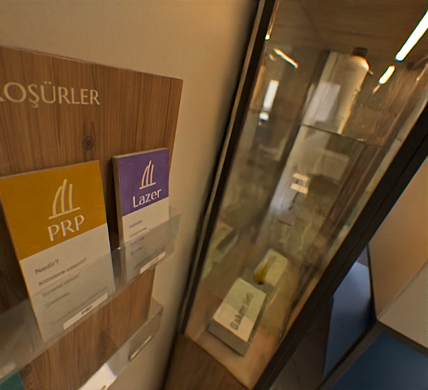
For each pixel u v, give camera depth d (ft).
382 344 5.059
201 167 1.822
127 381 2.392
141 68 0.993
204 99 1.477
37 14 0.641
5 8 0.586
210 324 3.041
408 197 3.847
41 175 0.757
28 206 0.745
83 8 0.726
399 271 2.996
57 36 0.700
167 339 2.976
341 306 5.774
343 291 6.268
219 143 1.914
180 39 1.108
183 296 2.797
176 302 2.669
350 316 5.555
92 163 0.900
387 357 4.807
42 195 0.773
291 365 4.951
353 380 4.243
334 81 1.728
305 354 5.234
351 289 6.408
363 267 7.459
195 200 1.977
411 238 3.098
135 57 0.947
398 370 4.607
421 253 2.701
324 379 3.829
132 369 2.370
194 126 1.508
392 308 2.857
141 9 0.885
